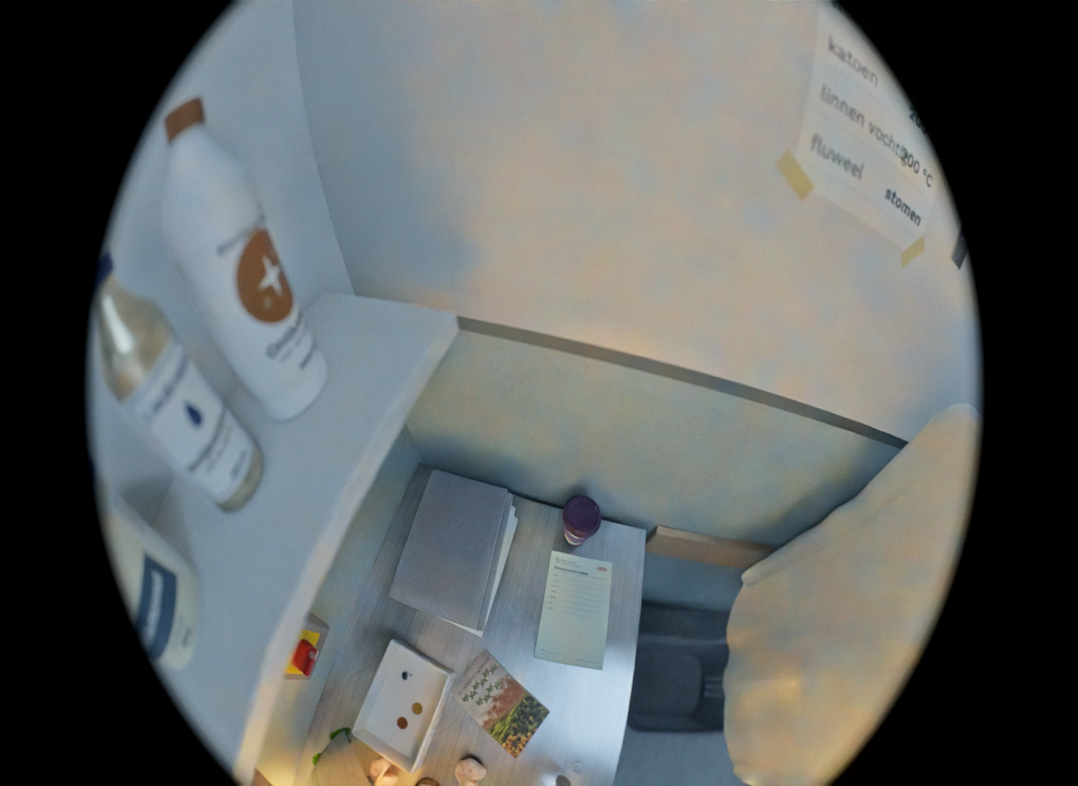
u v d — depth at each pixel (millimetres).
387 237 344
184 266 106
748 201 209
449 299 388
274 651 115
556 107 210
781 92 137
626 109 197
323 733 330
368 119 242
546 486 668
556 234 292
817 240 199
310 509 176
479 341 424
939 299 137
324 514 175
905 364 211
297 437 213
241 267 140
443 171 273
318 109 235
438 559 474
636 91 184
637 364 372
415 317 319
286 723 273
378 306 334
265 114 187
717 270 262
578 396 442
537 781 336
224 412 153
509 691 435
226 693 80
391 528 640
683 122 188
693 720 855
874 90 81
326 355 278
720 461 448
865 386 262
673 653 1119
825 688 219
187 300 168
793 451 381
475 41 181
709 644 959
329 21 161
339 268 384
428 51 190
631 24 148
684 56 152
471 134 242
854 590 252
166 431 98
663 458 484
